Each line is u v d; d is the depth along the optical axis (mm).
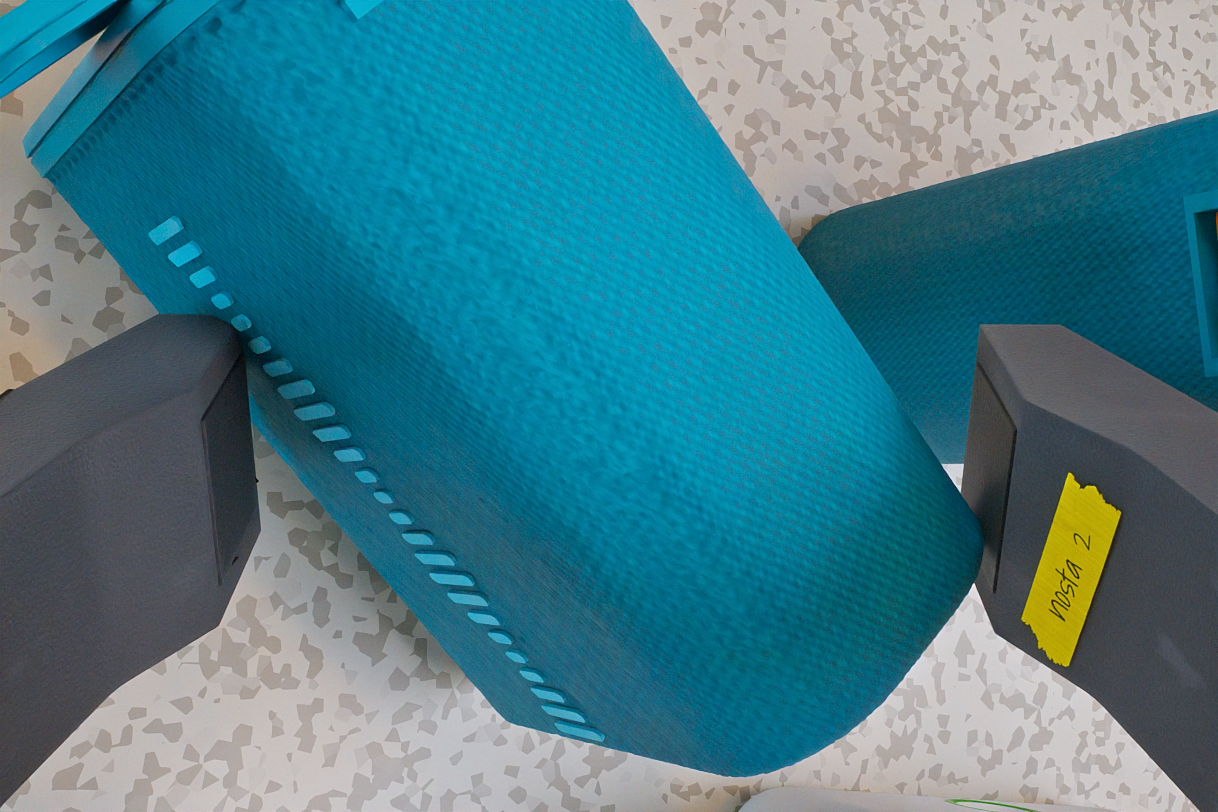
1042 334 156
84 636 134
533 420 130
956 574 147
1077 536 138
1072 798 252
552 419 130
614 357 129
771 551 136
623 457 131
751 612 137
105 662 137
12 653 123
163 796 182
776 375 137
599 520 134
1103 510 135
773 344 137
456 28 122
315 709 191
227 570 152
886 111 239
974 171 247
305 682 191
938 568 146
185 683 184
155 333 153
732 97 225
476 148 123
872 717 233
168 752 182
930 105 243
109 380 141
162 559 141
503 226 125
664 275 131
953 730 240
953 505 150
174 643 145
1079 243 173
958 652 241
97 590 135
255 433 189
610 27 131
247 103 121
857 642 140
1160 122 269
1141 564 131
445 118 122
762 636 137
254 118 122
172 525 141
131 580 138
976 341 191
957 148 246
